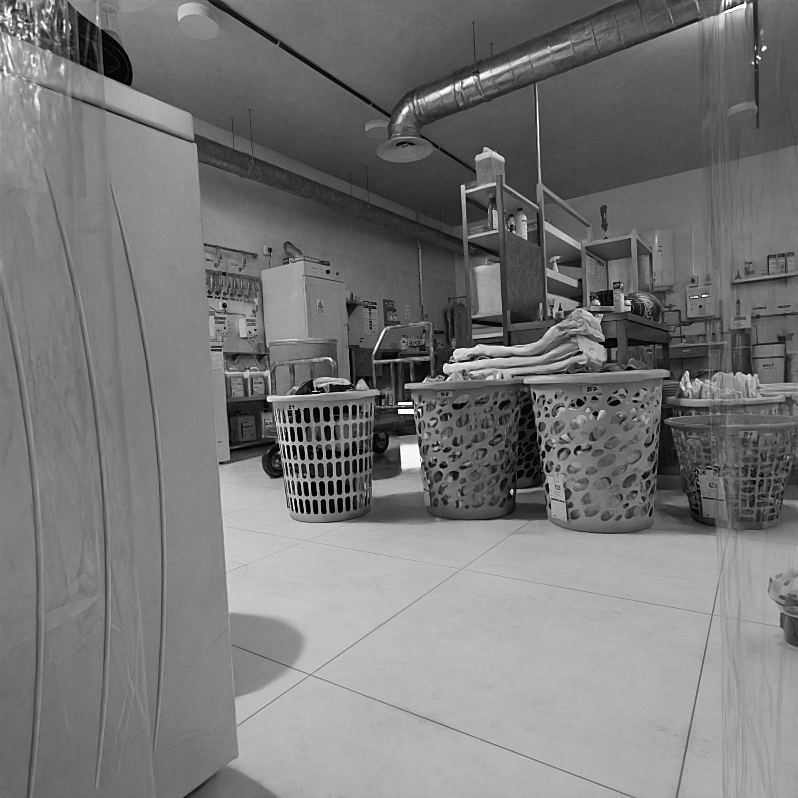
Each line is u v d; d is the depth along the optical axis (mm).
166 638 669
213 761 722
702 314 6715
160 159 677
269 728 853
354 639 1131
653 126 5484
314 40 3810
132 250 644
